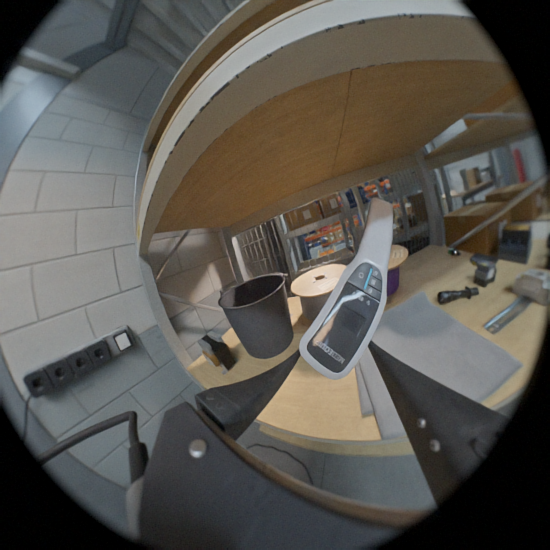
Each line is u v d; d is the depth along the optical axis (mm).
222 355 330
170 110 280
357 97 83
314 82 79
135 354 201
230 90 54
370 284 78
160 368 266
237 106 74
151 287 351
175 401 211
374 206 110
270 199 675
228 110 75
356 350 56
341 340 69
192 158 120
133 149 332
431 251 211
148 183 148
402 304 190
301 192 674
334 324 81
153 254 468
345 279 98
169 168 111
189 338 495
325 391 149
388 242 81
